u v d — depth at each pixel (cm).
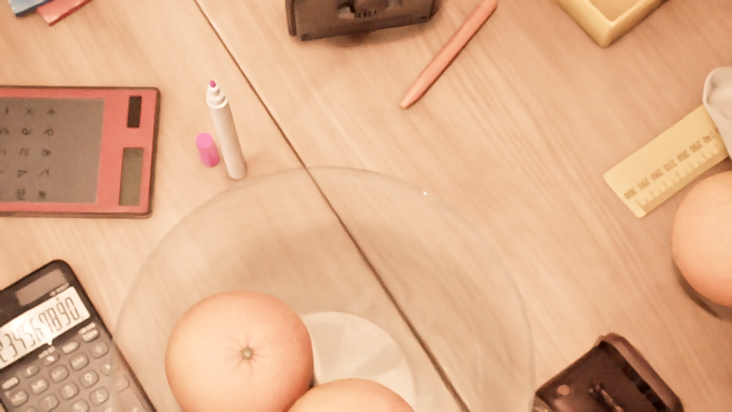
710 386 72.8
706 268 69.5
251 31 80.1
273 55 79.5
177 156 77.4
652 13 80.5
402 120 78.1
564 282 74.8
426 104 78.5
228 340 64.1
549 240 75.6
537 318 74.1
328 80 79.0
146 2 80.7
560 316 74.1
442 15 80.4
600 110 78.3
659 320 74.1
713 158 77.0
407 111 78.3
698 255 69.7
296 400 66.0
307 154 77.4
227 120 68.5
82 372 72.3
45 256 75.3
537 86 78.9
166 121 78.1
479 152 77.4
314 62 79.4
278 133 77.9
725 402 72.5
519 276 74.9
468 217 76.1
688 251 70.2
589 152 77.4
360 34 80.0
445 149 77.5
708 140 77.4
